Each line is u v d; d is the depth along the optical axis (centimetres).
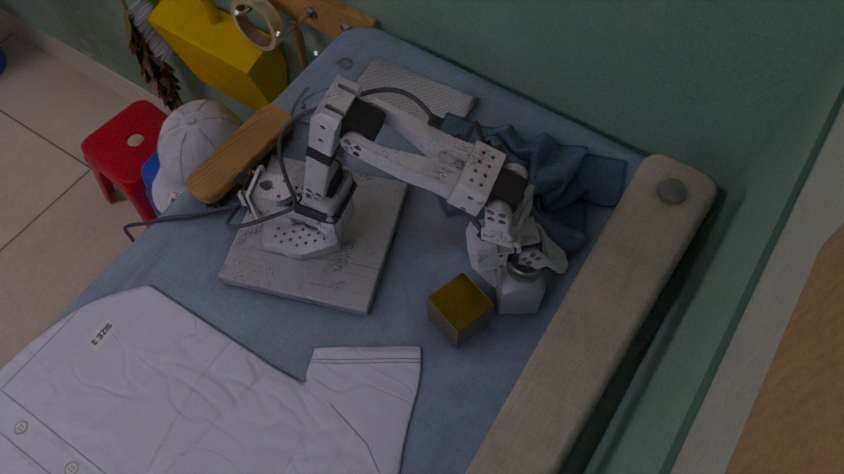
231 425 68.2
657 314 87.2
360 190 80.5
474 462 52.3
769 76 71.6
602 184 82.1
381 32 95.8
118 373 71.0
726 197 85.8
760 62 70.9
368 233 77.6
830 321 17.7
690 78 77.5
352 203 73.1
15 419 68.7
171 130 124.0
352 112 55.1
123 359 71.7
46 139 192.0
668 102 82.0
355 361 71.3
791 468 14.9
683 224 62.4
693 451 31.2
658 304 94.3
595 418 90.1
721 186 87.7
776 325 29.5
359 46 94.4
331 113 53.7
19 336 162.9
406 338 73.1
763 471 16.3
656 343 69.8
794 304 28.7
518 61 91.6
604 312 58.2
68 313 74.9
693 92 78.8
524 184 55.7
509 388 70.3
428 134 56.2
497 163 55.3
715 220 82.7
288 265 75.6
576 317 57.9
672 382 47.0
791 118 66.6
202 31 123.1
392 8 98.3
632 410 58.9
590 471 63.7
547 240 65.6
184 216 80.3
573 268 77.1
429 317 73.8
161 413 68.9
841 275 18.9
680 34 73.8
